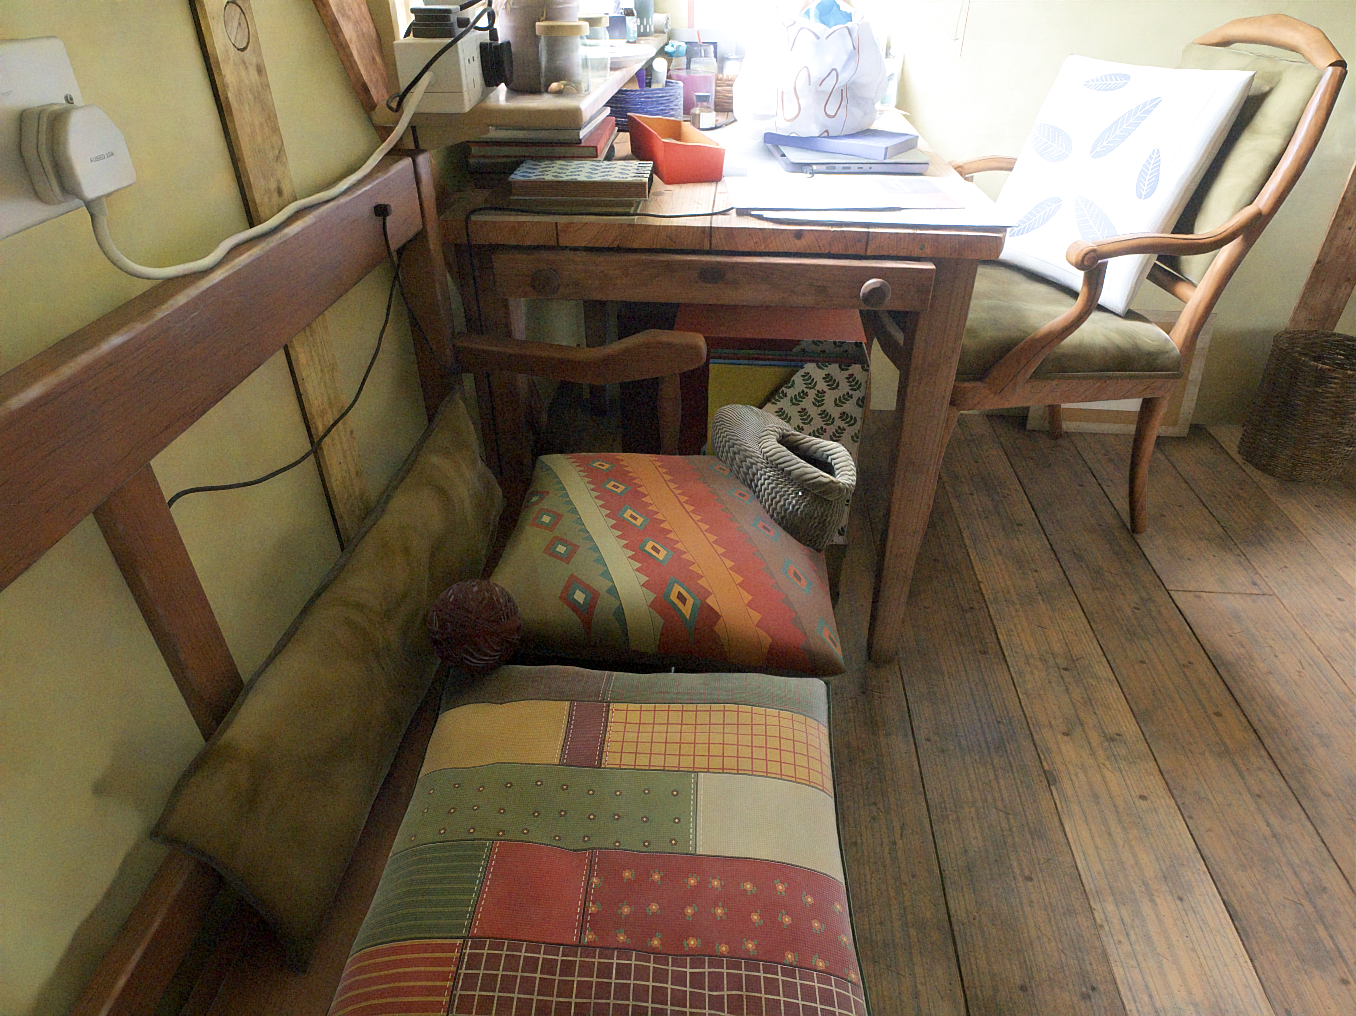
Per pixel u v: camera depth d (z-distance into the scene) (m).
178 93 0.582
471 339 1.013
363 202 0.759
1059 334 1.375
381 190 0.796
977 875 1.095
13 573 0.397
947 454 2.017
